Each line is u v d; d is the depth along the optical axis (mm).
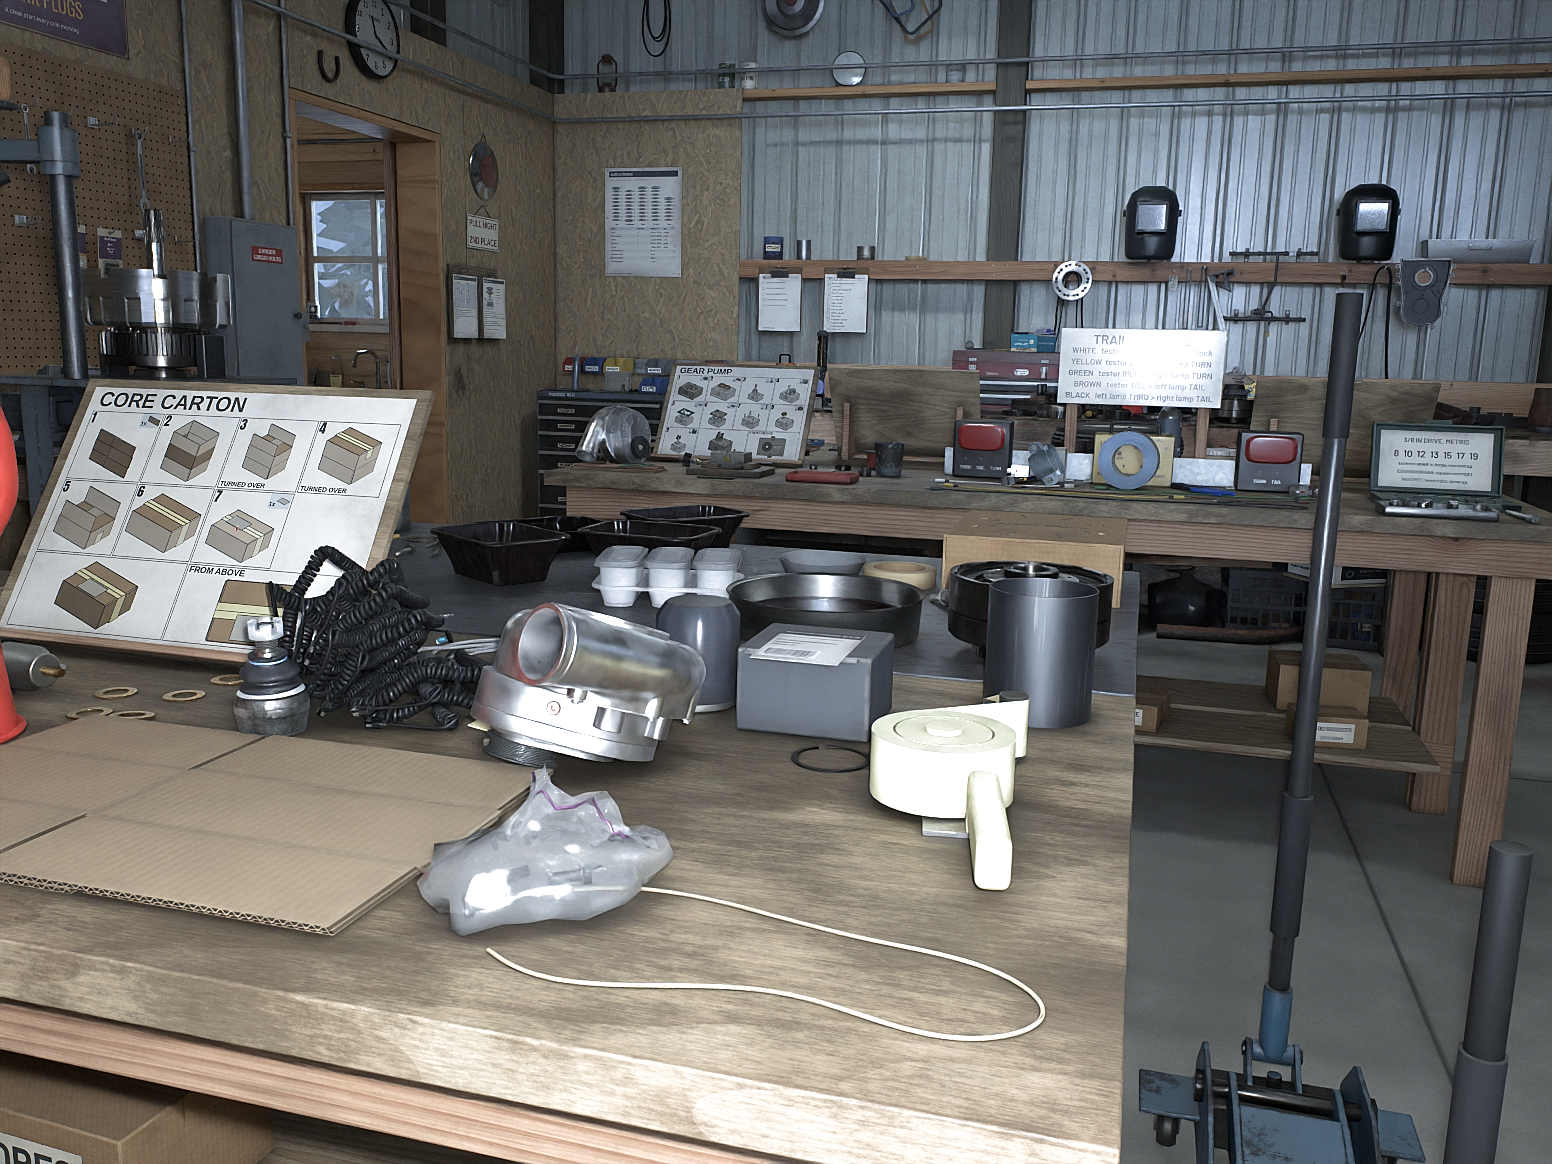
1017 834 885
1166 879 2909
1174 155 5852
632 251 6492
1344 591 5229
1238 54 5694
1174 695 3666
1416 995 2405
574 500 3333
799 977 677
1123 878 815
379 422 1342
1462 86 5470
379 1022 635
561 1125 699
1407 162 5577
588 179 6498
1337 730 3200
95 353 3748
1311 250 5742
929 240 6211
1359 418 3383
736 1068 591
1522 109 5422
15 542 3554
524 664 893
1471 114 5478
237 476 1357
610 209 6487
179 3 3995
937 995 662
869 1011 644
